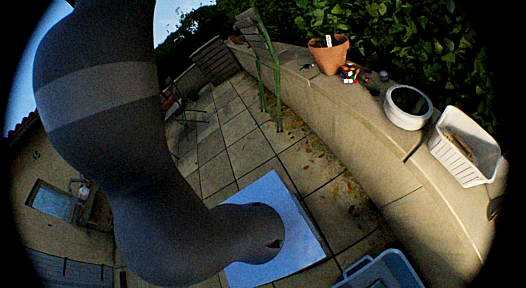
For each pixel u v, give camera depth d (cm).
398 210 39.8
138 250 10.6
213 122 183.3
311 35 43.1
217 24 242.8
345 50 40.2
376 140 39.4
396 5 22.3
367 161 52.0
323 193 80.0
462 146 13.4
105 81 5.9
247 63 173.2
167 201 15.7
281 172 101.4
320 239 56.7
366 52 62.5
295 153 103.9
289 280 61.1
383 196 49.2
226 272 42.2
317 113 78.4
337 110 55.0
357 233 58.7
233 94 199.9
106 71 5.7
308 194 84.5
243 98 179.5
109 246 159.7
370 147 45.0
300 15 35.6
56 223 82.8
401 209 37.5
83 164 6.8
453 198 13.1
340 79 48.2
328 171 85.4
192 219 16.3
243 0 114.8
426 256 23.6
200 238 15.4
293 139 111.0
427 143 21.5
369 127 36.3
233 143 142.2
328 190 79.4
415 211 29.1
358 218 62.5
